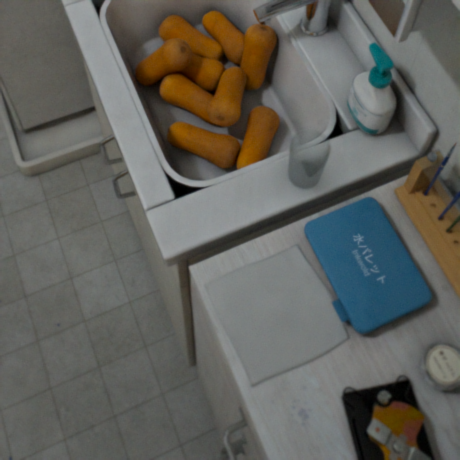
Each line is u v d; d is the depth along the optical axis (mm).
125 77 1205
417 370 950
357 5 1215
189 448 1578
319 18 1231
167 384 1652
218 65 1322
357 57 1237
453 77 1006
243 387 930
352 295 980
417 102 1112
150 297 1765
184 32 1360
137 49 1398
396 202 1089
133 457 1564
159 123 1308
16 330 1708
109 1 1299
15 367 1661
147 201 1074
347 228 1036
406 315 991
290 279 1013
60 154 1914
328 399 925
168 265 1048
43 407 1614
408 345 968
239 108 1229
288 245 1043
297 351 957
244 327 973
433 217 1058
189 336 1401
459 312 996
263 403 919
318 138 1150
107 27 1264
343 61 1238
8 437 1577
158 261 1414
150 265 1716
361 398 925
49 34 1682
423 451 872
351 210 1052
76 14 1276
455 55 983
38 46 1699
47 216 1877
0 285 1768
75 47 1758
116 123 1150
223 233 1051
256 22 1367
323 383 936
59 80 1833
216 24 1387
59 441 1576
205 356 1236
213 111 1219
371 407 911
